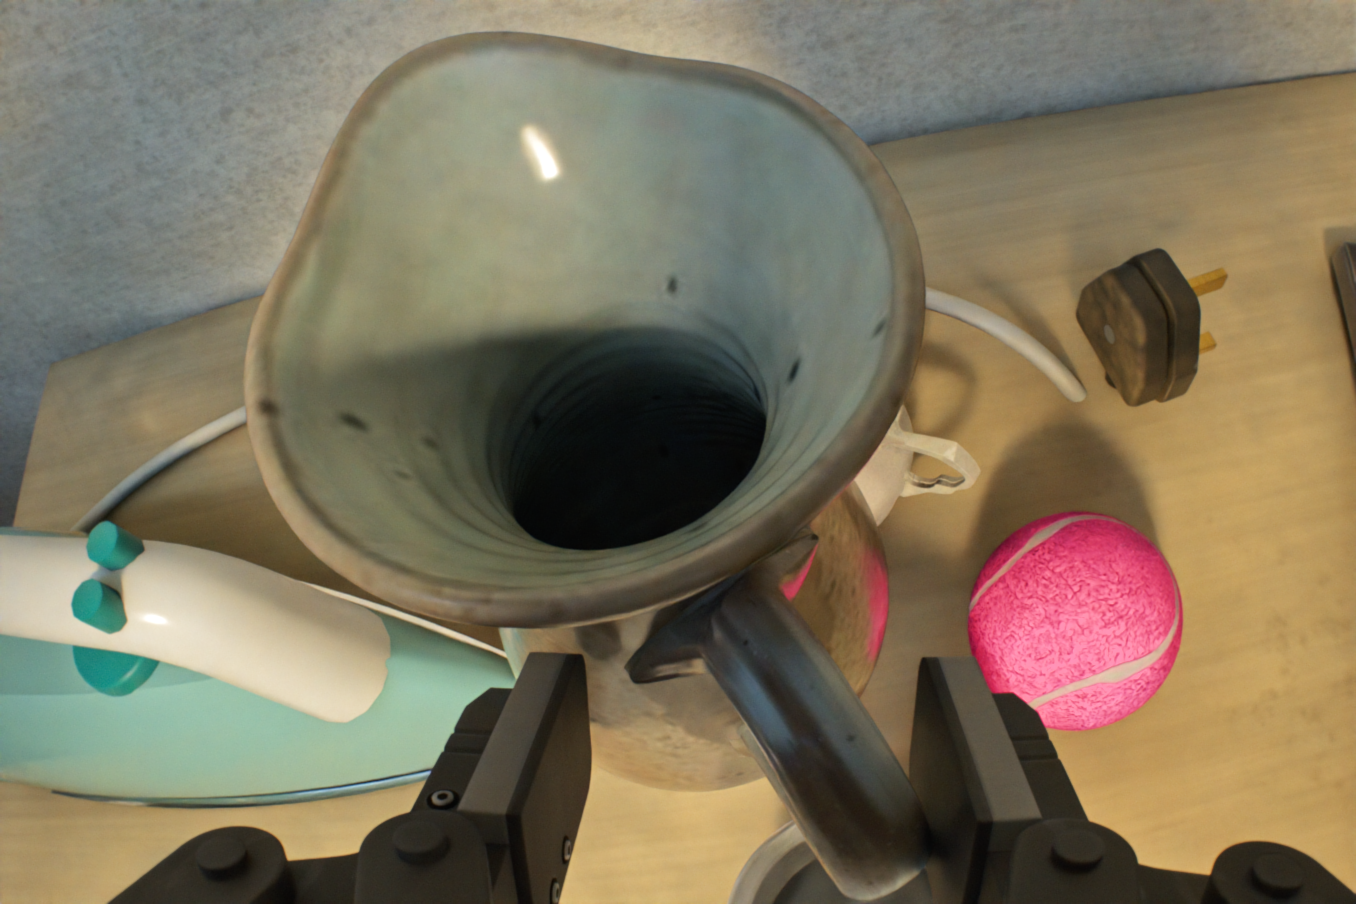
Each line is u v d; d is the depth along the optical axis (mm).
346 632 258
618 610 71
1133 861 74
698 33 360
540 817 96
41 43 306
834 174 92
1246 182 363
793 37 366
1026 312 357
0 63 309
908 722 297
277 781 302
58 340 467
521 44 103
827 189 93
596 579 73
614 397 149
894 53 378
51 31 303
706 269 111
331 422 91
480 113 106
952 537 322
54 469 429
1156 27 369
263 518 386
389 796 319
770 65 379
